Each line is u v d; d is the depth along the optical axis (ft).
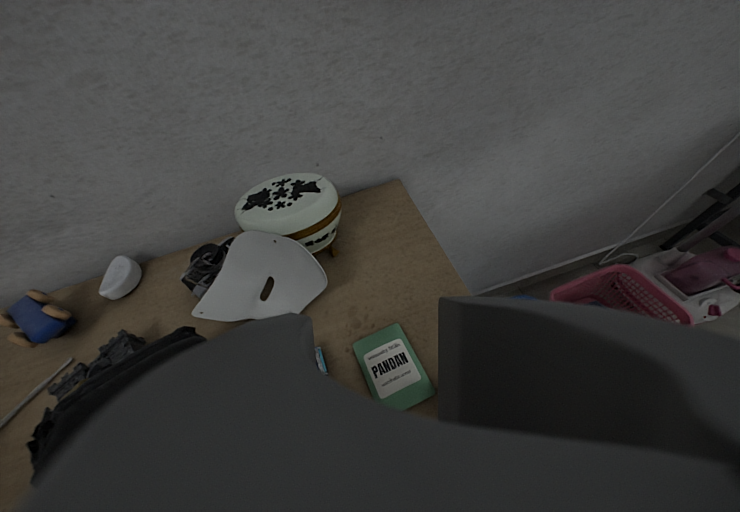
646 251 4.118
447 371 0.298
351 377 1.055
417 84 1.348
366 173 1.686
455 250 2.745
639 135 2.141
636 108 1.901
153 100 1.102
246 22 0.999
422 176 1.836
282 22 1.027
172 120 1.175
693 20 1.497
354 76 1.241
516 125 1.722
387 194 1.656
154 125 1.171
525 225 2.747
